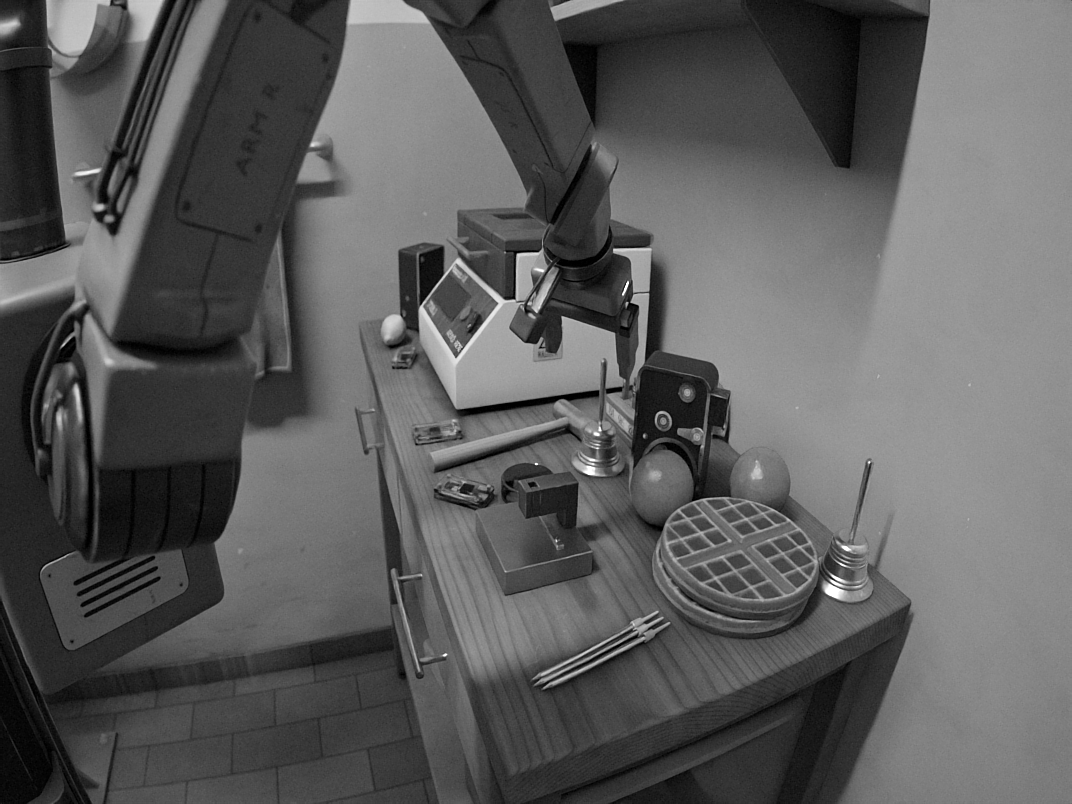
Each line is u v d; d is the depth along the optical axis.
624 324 0.624
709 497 0.786
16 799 0.382
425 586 0.769
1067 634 0.432
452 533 0.709
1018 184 0.452
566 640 0.567
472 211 1.139
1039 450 0.460
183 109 0.220
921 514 0.601
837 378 0.711
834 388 0.717
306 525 1.572
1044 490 0.457
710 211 0.921
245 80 0.233
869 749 0.681
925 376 0.584
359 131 1.316
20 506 0.317
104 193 0.240
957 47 0.485
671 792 1.195
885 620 0.587
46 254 0.398
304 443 1.501
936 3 0.496
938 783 0.574
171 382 0.257
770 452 0.715
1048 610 0.453
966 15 0.468
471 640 0.564
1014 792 0.477
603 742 0.469
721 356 0.937
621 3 0.711
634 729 0.479
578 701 0.504
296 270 1.364
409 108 1.339
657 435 0.751
